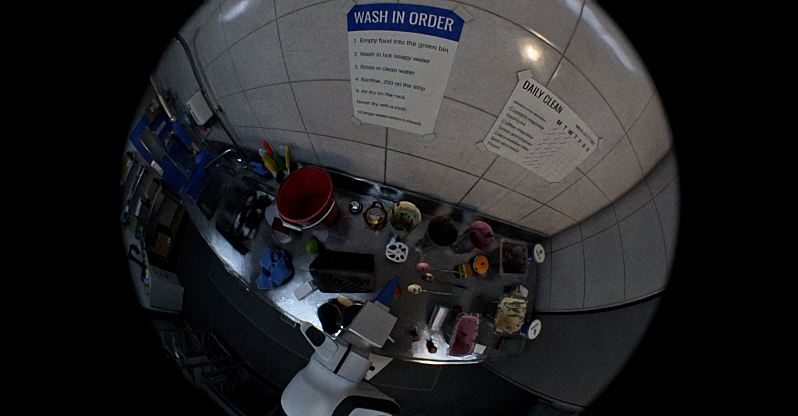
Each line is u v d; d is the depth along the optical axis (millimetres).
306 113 391
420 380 841
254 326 839
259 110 392
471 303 521
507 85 203
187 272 726
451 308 510
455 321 407
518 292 519
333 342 156
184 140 161
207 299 728
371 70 254
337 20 154
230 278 1005
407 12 137
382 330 183
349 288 485
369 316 193
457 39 164
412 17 145
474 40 156
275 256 482
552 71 131
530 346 383
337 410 66
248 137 563
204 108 320
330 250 562
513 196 460
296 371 708
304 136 487
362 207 668
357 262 498
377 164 532
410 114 334
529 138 272
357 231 626
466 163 416
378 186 623
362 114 365
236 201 675
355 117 377
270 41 169
